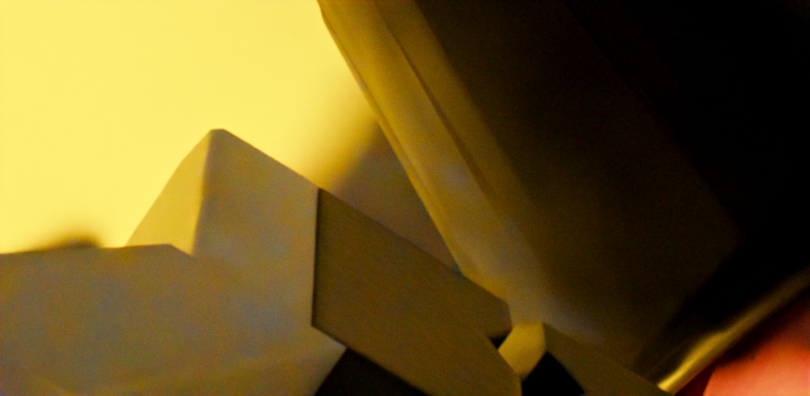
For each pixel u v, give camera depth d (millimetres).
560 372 97
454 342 93
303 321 86
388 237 99
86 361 71
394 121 370
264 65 465
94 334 73
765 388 308
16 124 491
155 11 475
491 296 100
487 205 350
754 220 320
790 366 306
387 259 97
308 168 463
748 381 312
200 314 80
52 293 74
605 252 332
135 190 480
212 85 470
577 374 98
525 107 342
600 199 333
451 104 353
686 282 324
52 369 69
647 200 329
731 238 321
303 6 460
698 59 330
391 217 456
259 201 94
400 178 454
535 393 98
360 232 97
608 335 333
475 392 90
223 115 470
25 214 492
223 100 470
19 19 489
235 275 86
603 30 336
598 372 99
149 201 479
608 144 333
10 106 491
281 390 83
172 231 93
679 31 332
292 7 461
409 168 373
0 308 70
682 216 325
